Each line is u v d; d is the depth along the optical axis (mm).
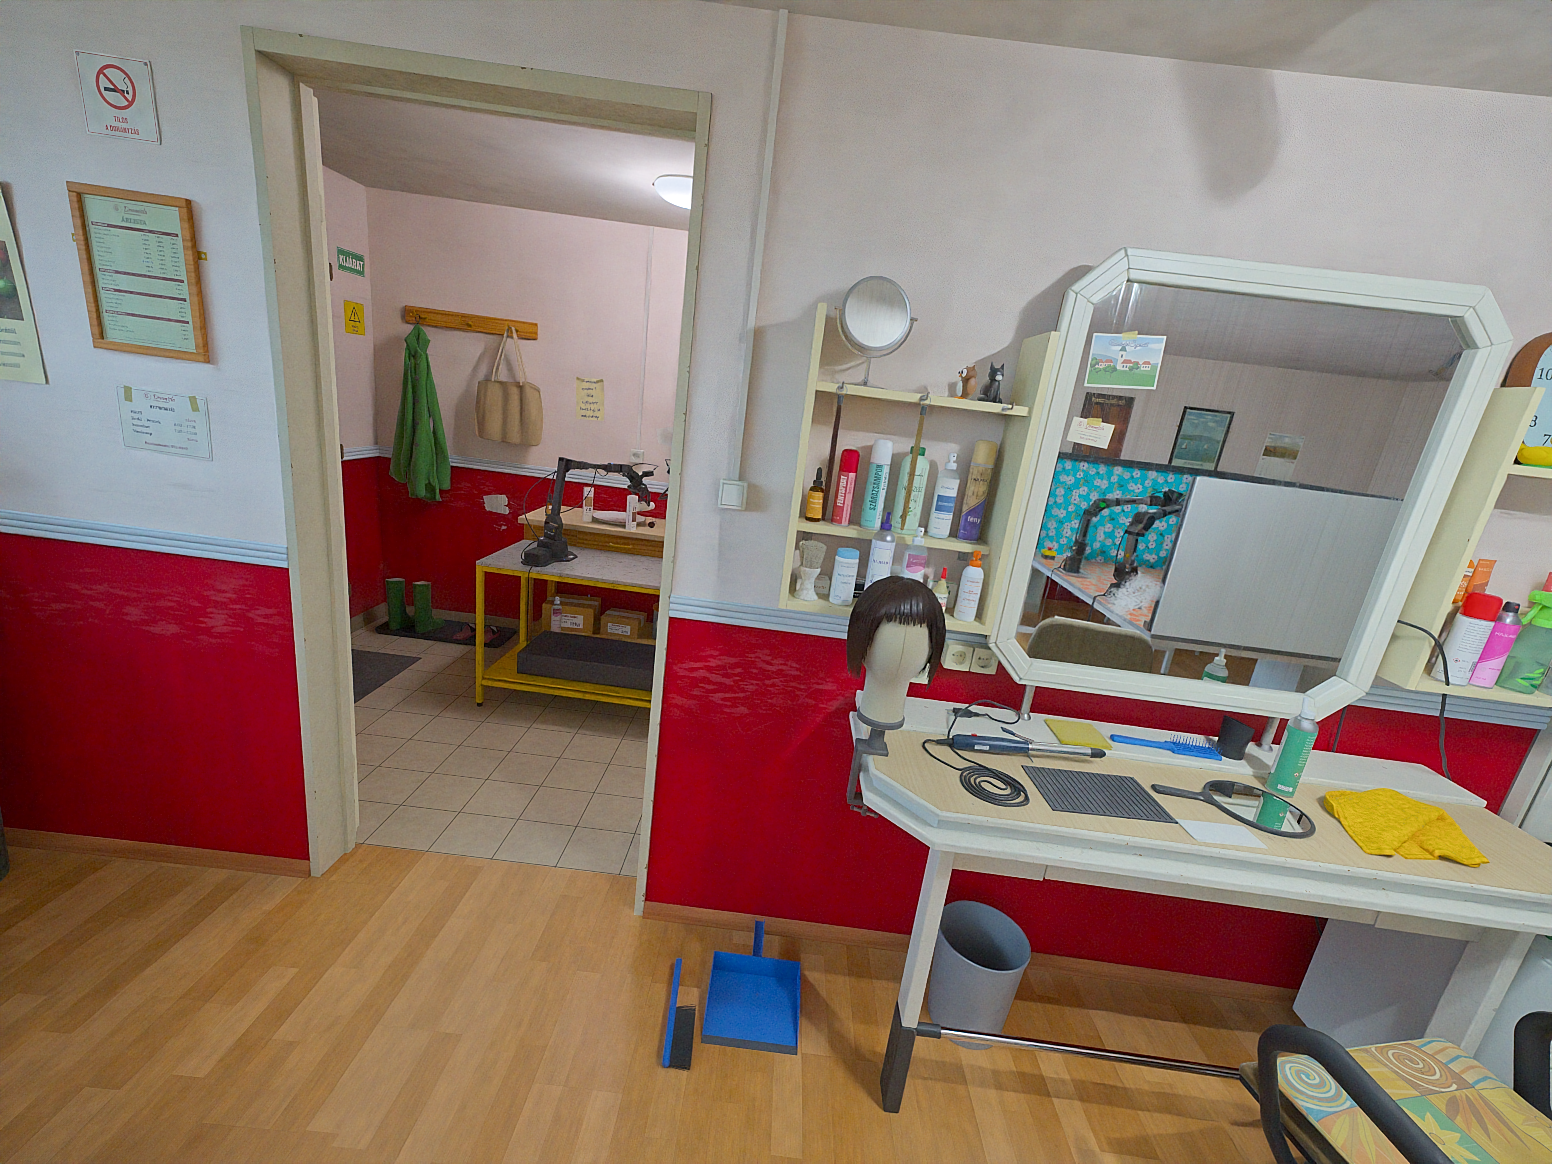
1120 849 1247
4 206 1461
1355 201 1377
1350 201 1378
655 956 1777
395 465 3500
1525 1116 1104
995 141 1368
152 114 1410
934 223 1412
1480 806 1525
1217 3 1150
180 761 1827
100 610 1716
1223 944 1869
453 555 3705
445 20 1347
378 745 2565
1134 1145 1468
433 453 3444
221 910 1762
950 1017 1631
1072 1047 1437
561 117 1469
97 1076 1357
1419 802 1403
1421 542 1438
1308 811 1400
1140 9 1186
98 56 1386
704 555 1623
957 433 1525
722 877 1870
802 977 1770
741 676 1705
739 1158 1341
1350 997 1653
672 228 3215
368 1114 1340
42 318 1529
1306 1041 1015
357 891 1871
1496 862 1307
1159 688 1548
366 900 1845
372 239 3287
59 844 1893
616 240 3248
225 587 1688
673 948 1809
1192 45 1273
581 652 3033
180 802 1862
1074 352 1360
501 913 1854
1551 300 1415
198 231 1468
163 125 1416
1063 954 1898
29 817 1890
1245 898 1343
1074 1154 1432
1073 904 1853
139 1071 1373
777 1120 1418
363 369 3367
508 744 2678
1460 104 1329
